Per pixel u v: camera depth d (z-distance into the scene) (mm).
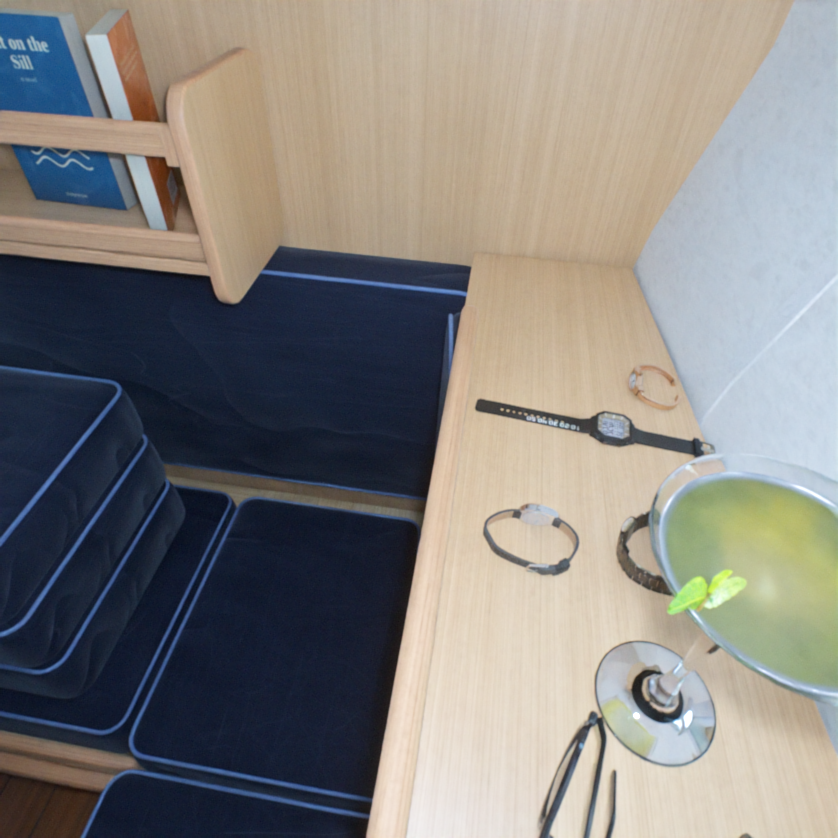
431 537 359
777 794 305
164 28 607
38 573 680
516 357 575
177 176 728
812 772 313
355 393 853
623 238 698
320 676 825
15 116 513
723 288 524
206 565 977
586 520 433
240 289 643
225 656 844
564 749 318
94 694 803
